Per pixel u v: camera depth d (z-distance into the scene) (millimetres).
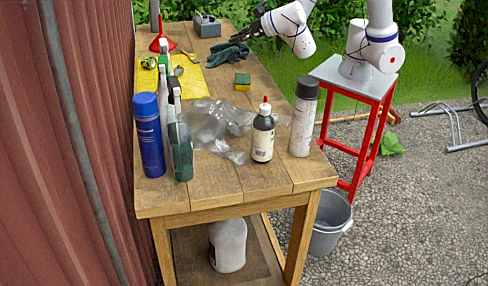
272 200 1030
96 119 740
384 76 1876
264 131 959
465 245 1840
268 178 982
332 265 1761
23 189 308
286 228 1953
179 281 1389
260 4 1392
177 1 3184
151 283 1351
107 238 515
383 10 1418
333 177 996
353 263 1766
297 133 1014
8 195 273
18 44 326
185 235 1584
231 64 1587
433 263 1754
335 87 1783
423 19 3668
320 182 993
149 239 1604
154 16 1856
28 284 281
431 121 2949
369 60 1621
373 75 1844
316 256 1802
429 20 3907
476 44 3475
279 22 1370
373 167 2409
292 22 1357
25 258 287
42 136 384
